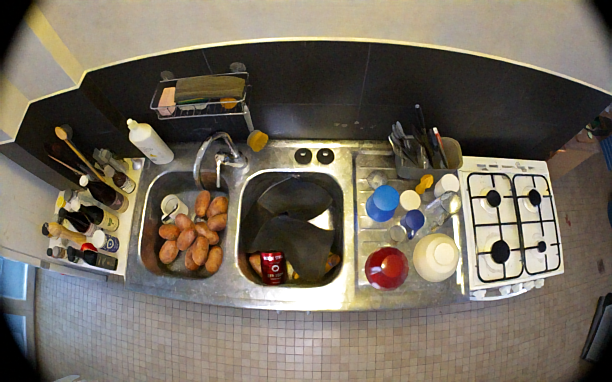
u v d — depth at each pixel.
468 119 0.890
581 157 1.139
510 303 1.571
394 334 1.559
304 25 0.598
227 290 0.874
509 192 0.984
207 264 1.007
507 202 0.970
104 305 1.611
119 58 0.636
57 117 0.738
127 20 0.523
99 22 0.504
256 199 1.114
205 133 1.020
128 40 0.583
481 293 0.893
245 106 0.794
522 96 0.734
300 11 0.559
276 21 0.585
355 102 0.852
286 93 0.819
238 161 0.978
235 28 0.598
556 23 0.457
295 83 0.778
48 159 0.765
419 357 1.496
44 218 1.092
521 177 1.005
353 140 1.050
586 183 1.859
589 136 1.039
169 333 1.566
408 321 1.584
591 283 1.538
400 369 1.475
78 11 0.450
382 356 1.513
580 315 1.458
